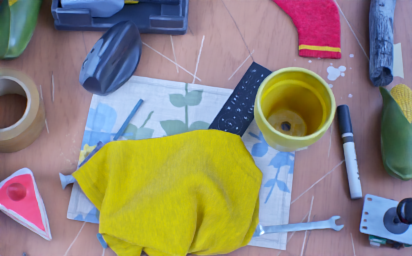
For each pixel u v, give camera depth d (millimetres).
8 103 909
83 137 892
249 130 905
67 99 915
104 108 909
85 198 860
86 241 841
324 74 945
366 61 956
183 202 823
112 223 824
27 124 846
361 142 908
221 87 931
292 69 836
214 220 827
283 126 910
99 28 940
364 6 992
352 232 859
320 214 867
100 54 868
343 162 896
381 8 947
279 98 886
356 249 851
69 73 930
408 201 777
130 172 869
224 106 899
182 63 943
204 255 841
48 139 892
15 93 915
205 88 926
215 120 890
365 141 908
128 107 911
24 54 939
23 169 831
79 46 947
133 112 902
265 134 826
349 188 882
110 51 868
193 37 959
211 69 941
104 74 870
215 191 833
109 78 891
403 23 984
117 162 861
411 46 969
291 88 869
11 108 907
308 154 898
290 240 852
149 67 938
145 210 826
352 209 871
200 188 838
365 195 879
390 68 915
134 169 873
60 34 953
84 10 901
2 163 876
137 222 822
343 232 859
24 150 884
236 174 866
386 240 836
